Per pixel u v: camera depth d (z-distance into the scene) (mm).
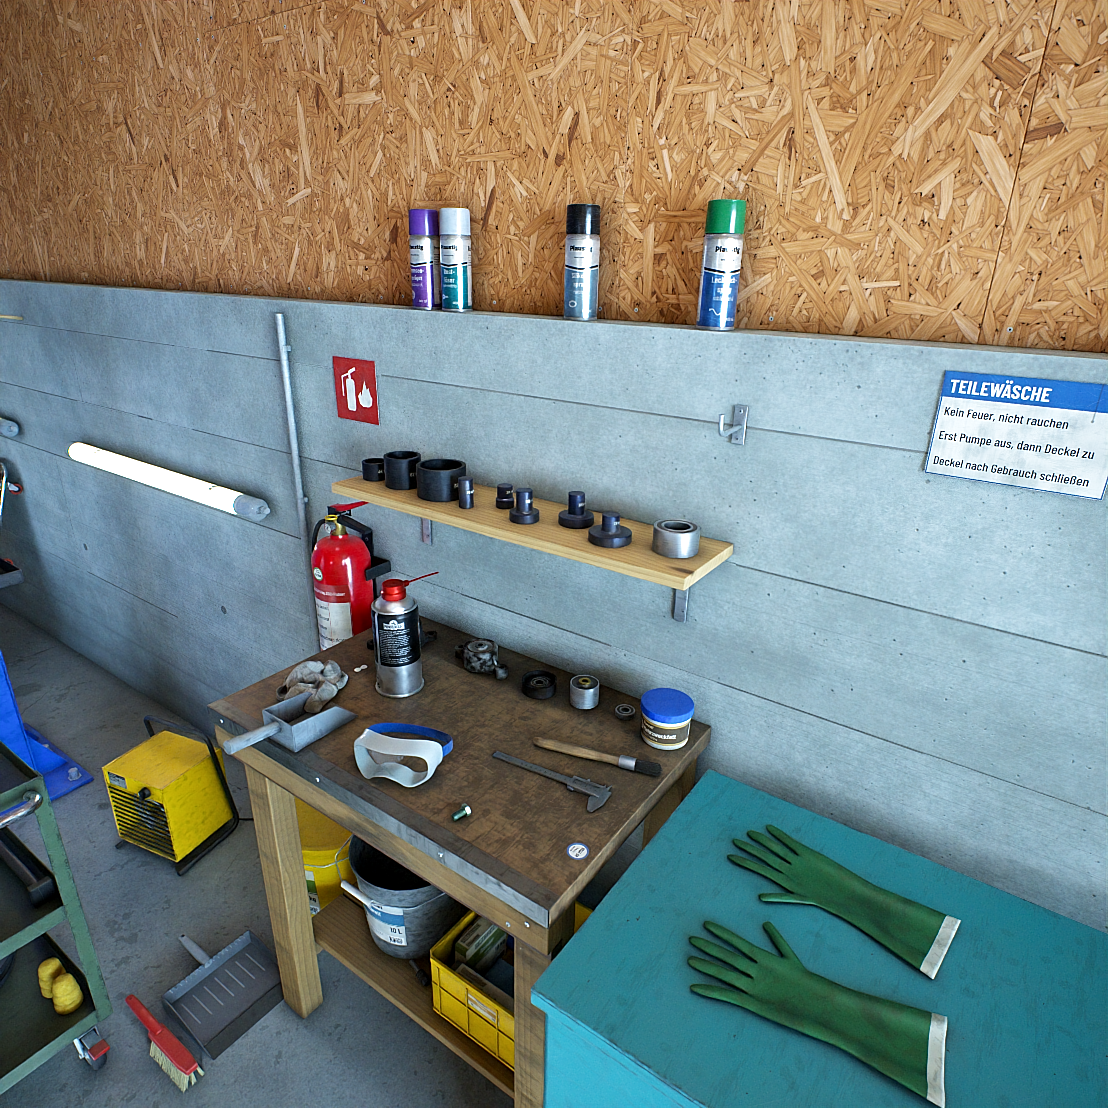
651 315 1381
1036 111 977
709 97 1208
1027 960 1001
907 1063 864
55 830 1478
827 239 1169
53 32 2239
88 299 2402
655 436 1342
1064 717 1086
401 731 1414
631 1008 925
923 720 1210
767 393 1198
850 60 1080
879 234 1125
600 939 1018
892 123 1073
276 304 1854
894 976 974
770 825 1224
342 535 1820
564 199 1414
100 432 2641
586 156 1362
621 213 1355
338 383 1803
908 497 1121
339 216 1773
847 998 935
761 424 1219
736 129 1198
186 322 2112
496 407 1540
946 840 1248
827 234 1167
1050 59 954
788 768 1387
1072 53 940
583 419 1422
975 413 1033
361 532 1761
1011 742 1140
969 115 1019
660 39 1225
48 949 1830
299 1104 1630
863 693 1257
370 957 1728
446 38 1459
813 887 1108
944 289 1097
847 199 1136
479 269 1579
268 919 2083
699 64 1202
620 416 1372
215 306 2007
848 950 1010
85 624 3294
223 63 1848
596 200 1376
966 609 1121
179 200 2122
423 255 1563
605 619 1539
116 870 2238
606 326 1332
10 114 2535
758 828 1226
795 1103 823
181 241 2176
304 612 2207
